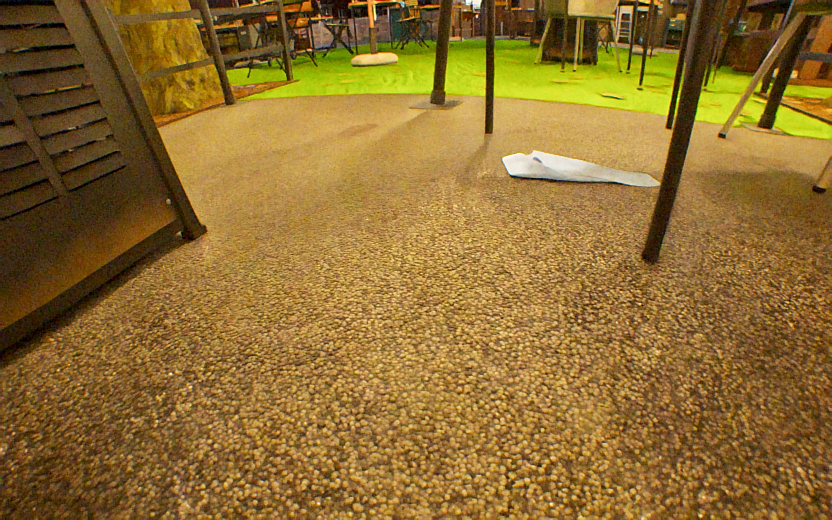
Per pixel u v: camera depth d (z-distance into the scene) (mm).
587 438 315
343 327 452
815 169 888
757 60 3781
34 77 387
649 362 380
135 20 1526
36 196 406
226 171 978
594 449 305
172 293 523
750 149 1038
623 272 516
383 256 577
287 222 690
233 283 537
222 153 1142
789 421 298
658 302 459
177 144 1349
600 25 10002
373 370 396
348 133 1198
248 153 1106
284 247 615
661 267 521
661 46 10039
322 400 365
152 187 569
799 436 284
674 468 279
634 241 583
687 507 251
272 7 2301
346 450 320
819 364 348
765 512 238
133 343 434
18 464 291
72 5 407
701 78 380
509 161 893
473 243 596
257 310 484
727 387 340
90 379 382
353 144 1085
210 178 943
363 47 7450
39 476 282
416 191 772
